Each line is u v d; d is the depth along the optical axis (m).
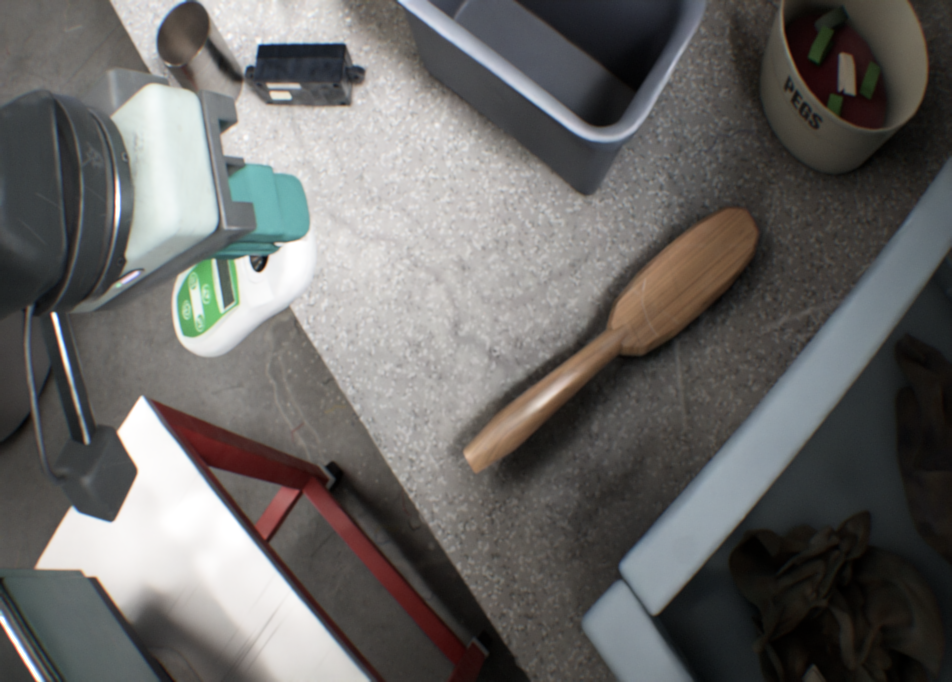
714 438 0.553
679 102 0.594
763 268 0.569
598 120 0.592
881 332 0.314
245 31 0.635
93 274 0.265
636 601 0.307
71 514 0.726
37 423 0.261
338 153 0.610
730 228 0.539
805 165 0.576
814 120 0.516
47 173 0.238
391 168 0.604
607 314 0.573
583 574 0.546
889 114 0.557
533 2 0.597
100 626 0.584
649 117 0.594
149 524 0.718
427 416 0.572
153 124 0.271
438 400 0.573
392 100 0.613
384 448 0.571
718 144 0.586
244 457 0.982
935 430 0.475
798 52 0.557
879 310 0.315
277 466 1.112
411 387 0.576
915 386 0.505
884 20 0.538
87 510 0.283
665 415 0.558
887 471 0.532
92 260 0.261
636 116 0.448
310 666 0.686
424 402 0.574
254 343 1.545
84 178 0.250
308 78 0.581
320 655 0.687
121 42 1.690
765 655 0.508
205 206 0.285
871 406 0.541
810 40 0.557
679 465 0.552
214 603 0.702
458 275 0.586
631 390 0.563
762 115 0.587
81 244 0.253
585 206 0.587
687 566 0.307
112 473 0.281
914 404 0.513
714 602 0.530
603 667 0.534
